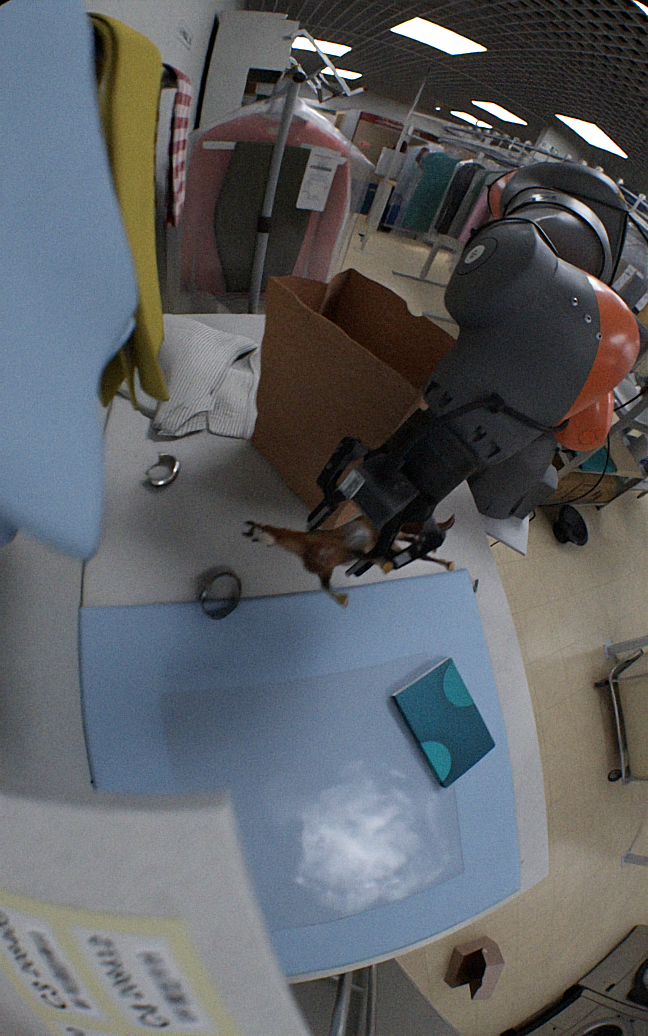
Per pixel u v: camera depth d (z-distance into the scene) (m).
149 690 0.442
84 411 0.134
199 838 0.072
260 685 0.486
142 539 0.542
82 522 0.121
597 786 1.289
